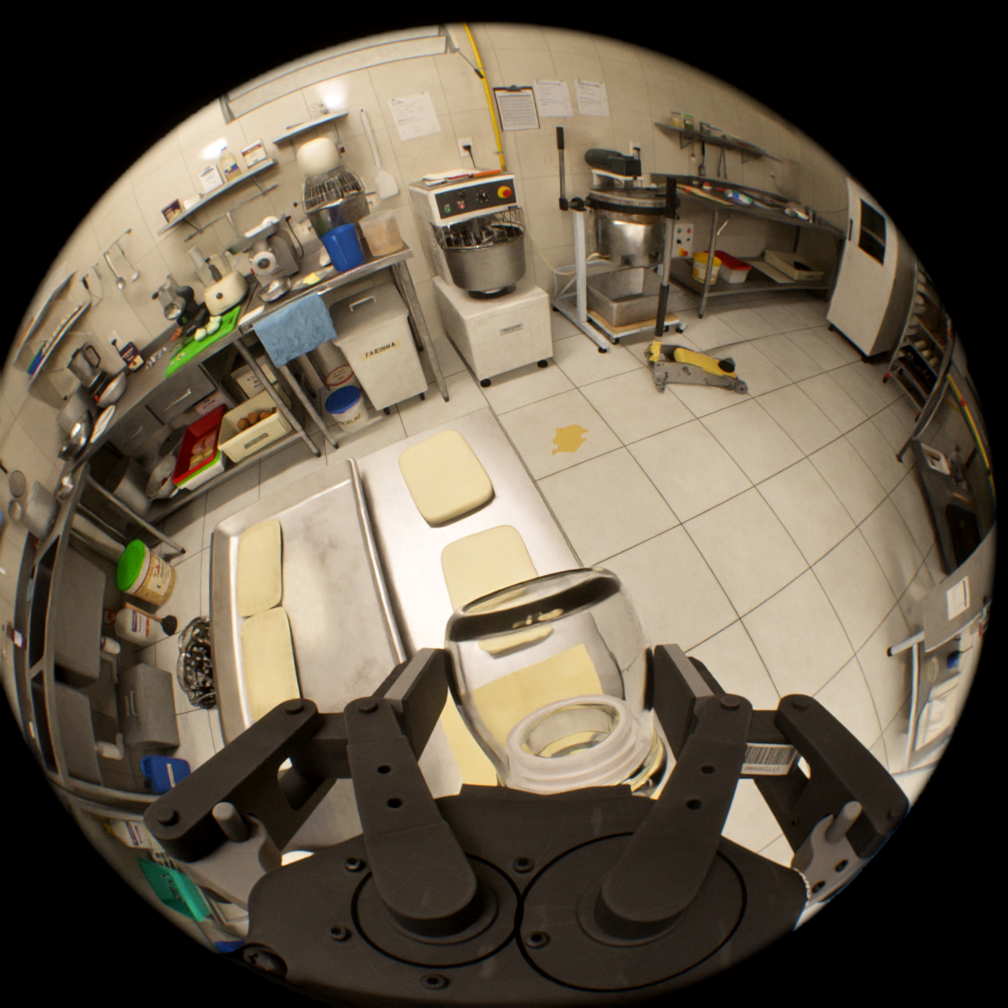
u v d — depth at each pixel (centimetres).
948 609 51.9
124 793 65.7
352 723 7.7
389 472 62.2
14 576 67.9
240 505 189.0
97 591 103.9
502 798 5.6
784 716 6.1
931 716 51.0
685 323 194.5
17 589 68.1
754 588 123.9
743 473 148.5
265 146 87.8
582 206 138.5
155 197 73.6
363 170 124.1
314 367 205.2
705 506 144.3
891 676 87.0
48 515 89.6
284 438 175.0
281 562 56.8
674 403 173.9
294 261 129.4
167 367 122.1
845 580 114.6
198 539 183.5
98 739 93.2
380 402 186.8
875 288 118.9
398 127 107.3
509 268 143.4
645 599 131.0
